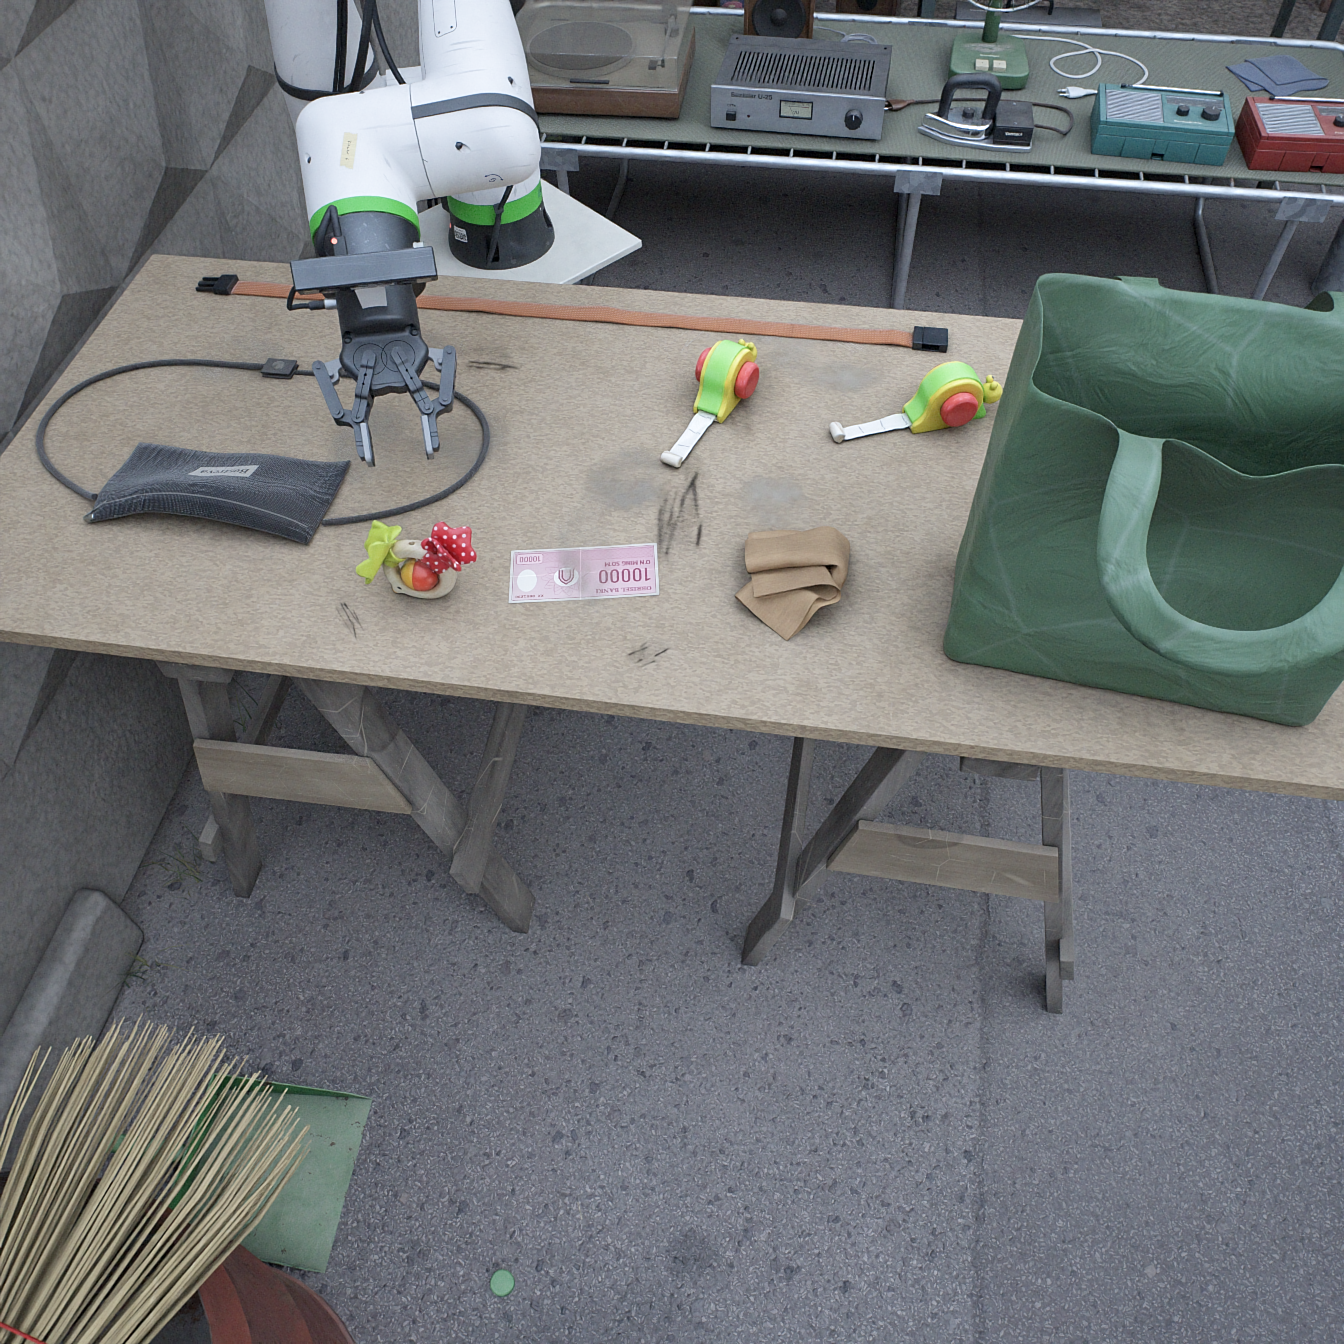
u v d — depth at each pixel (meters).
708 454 1.210
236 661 1.062
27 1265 0.932
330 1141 1.516
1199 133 2.122
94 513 1.163
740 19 2.577
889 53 2.283
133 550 1.143
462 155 1.062
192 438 1.244
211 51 1.629
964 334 1.326
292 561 1.129
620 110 2.291
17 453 1.236
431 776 1.441
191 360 1.316
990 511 0.883
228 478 1.161
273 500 1.141
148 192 1.515
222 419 1.262
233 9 1.665
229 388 1.294
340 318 1.059
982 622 0.979
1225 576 0.885
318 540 1.146
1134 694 1.011
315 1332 1.235
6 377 1.318
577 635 1.065
